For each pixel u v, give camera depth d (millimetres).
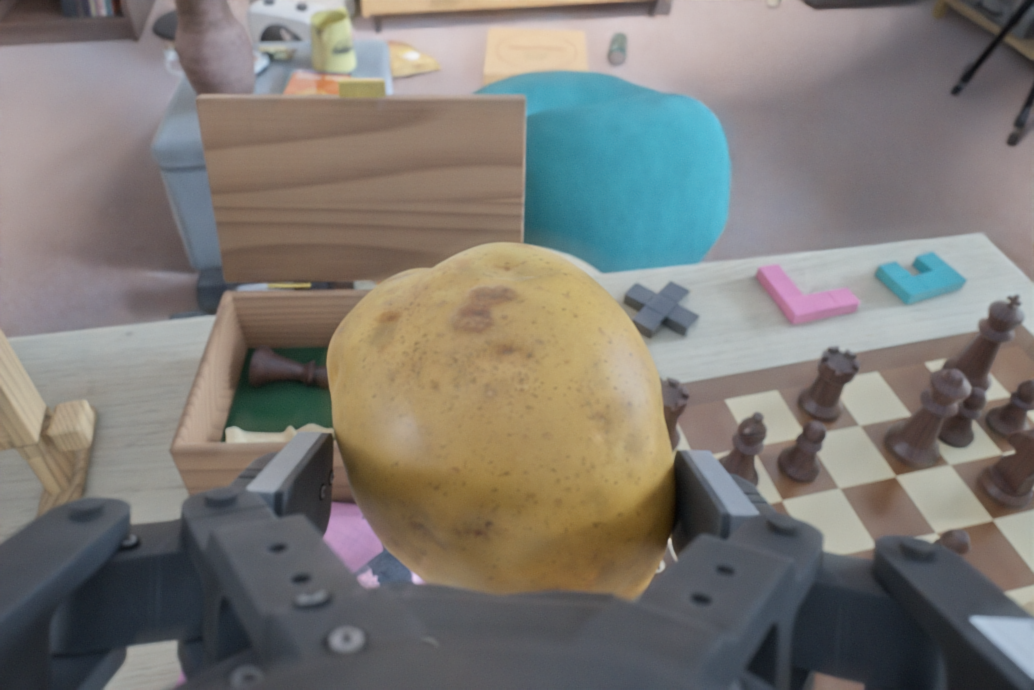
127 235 1821
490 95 498
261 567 92
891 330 608
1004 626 95
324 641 73
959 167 2121
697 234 1537
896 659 112
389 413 146
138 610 114
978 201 2001
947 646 97
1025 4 2169
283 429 514
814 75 2521
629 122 1428
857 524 464
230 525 114
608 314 160
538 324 149
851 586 114
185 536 116
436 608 95
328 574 91
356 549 437
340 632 74
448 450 139
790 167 2105
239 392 537
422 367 146
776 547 115
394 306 160
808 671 116
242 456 442
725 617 85
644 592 90
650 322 592
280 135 496
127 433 518
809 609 115
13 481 488
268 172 507
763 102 2377
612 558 143
